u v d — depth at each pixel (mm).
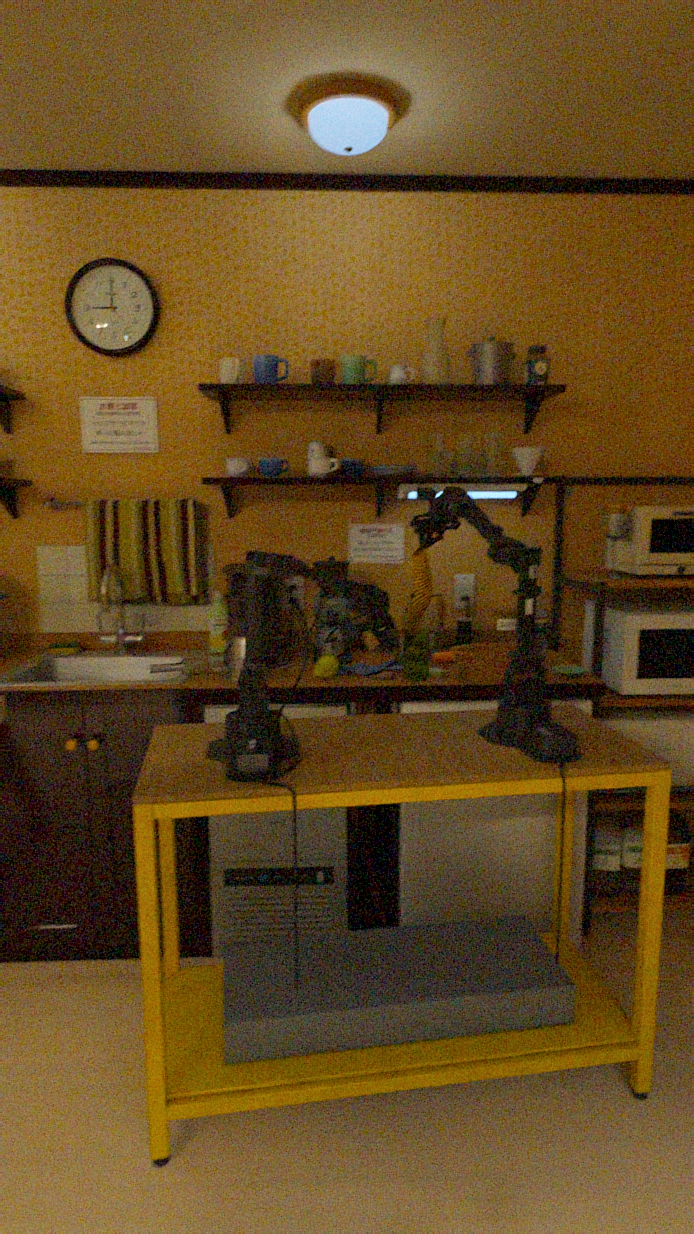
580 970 1980
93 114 2044
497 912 2226
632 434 2605
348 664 2370
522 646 1764
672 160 2333
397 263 2487
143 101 1979
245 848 2194
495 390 2329
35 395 2504
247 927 2231
